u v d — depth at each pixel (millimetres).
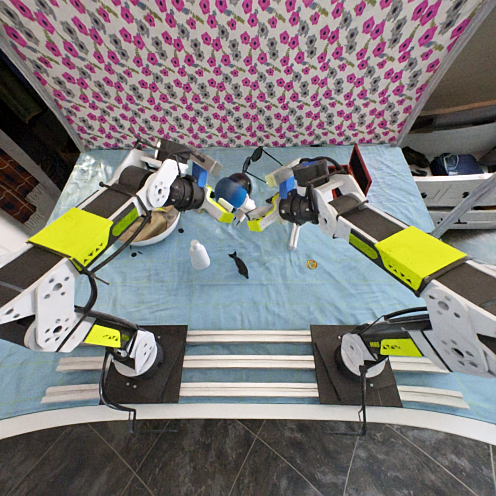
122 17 871
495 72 1759
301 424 1434
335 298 836
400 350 445
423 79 1004
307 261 899
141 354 607
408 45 931
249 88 1014
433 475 1357
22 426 703
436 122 1711
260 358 723
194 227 992
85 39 925
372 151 1177
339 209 455
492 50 1683
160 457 1385
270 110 1076
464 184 1717
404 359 715
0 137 1496
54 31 927
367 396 668
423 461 1374
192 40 898
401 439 1405
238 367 715
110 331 474
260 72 968
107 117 1118
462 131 1940
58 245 361
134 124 1133
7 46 953
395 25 885
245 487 1321
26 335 344
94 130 1157
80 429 1462
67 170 2080
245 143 1203
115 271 906
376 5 854
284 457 1369
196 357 729
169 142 493
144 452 1398
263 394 680
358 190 471
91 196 424
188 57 932
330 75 982
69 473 1389
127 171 455
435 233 885
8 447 1463
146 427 1448
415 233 395
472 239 1992
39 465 1417
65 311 369
